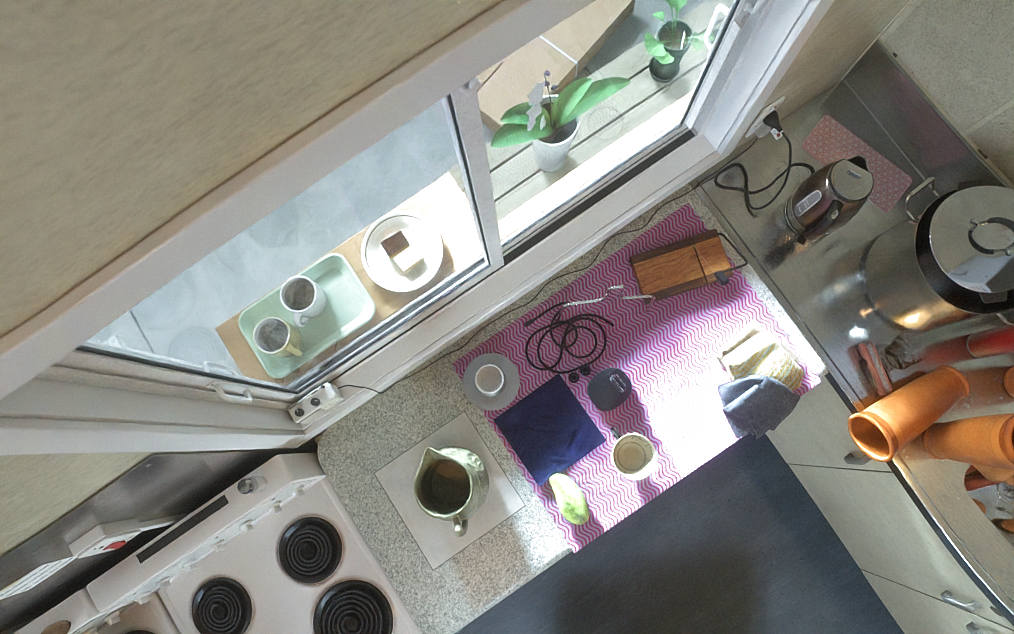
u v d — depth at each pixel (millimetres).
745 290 1561
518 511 1523
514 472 1535
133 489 1066
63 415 696
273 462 1376
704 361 1544
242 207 540
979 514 1471
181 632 1559
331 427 1575
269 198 552
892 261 1418
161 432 888
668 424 1529
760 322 1549
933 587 1733
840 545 2327
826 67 1423
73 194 430
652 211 1602
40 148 385
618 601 2346
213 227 539
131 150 428
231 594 1557
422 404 1570
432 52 524
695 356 1547
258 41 414
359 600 1538
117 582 1360
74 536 1091
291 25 419
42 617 1359
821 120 1617
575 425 1540
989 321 1529
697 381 1539
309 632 1545
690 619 2324
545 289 1591
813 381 1524
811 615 2301
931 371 1521
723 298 1562
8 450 657
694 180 1611
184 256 550
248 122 478
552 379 1558
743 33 1127
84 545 1111
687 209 1596
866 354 1498
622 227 1602
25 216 423
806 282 1567
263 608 1559
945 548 1541
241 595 1559
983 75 1335
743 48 1136
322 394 1393
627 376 1529
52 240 456
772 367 1476
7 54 334
